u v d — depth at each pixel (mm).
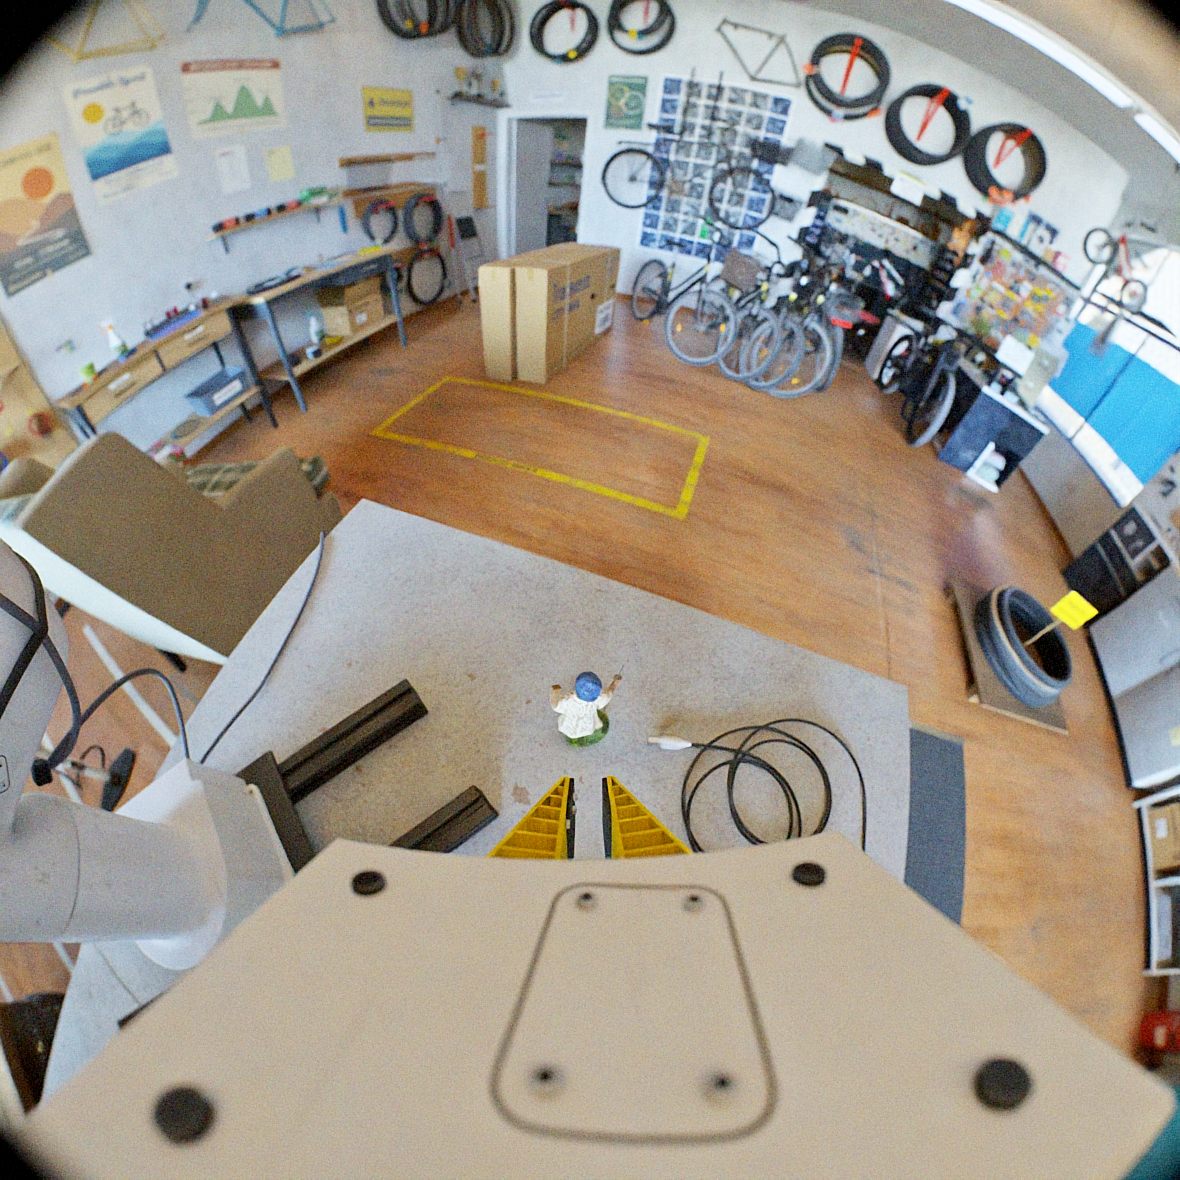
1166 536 1313
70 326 662
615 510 1806
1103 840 1019
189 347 1213
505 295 1945
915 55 985
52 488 309
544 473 1905
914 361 2788
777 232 2879
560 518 1741
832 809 339
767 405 2674
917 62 1031
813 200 2474
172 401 1454
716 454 2176
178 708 214
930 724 1356
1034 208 1506
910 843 1079
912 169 1858
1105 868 933
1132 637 1381
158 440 1436
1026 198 1392
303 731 322
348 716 311
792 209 2640
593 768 346
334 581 421
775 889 54
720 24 1302
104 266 671
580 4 1252
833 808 340
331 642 379
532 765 341
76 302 631
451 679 376
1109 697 1508
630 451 2087
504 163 2871
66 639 89
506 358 2300
